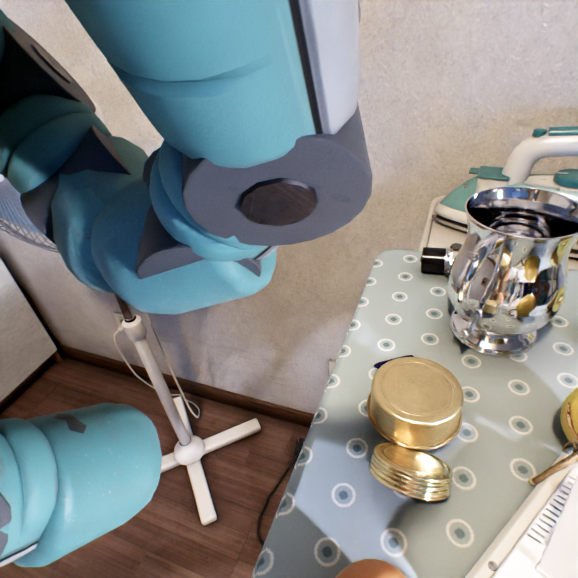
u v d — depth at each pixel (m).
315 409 1.297
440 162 0.701
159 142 0.892
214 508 1.150
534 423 0.327
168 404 1.120
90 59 0.829
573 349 0.382
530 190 0.362
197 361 1.381
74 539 0.073
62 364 1.694
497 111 0.623
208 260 0.064
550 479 0.280
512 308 0.337
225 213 0.051
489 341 0.386
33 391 1.590
